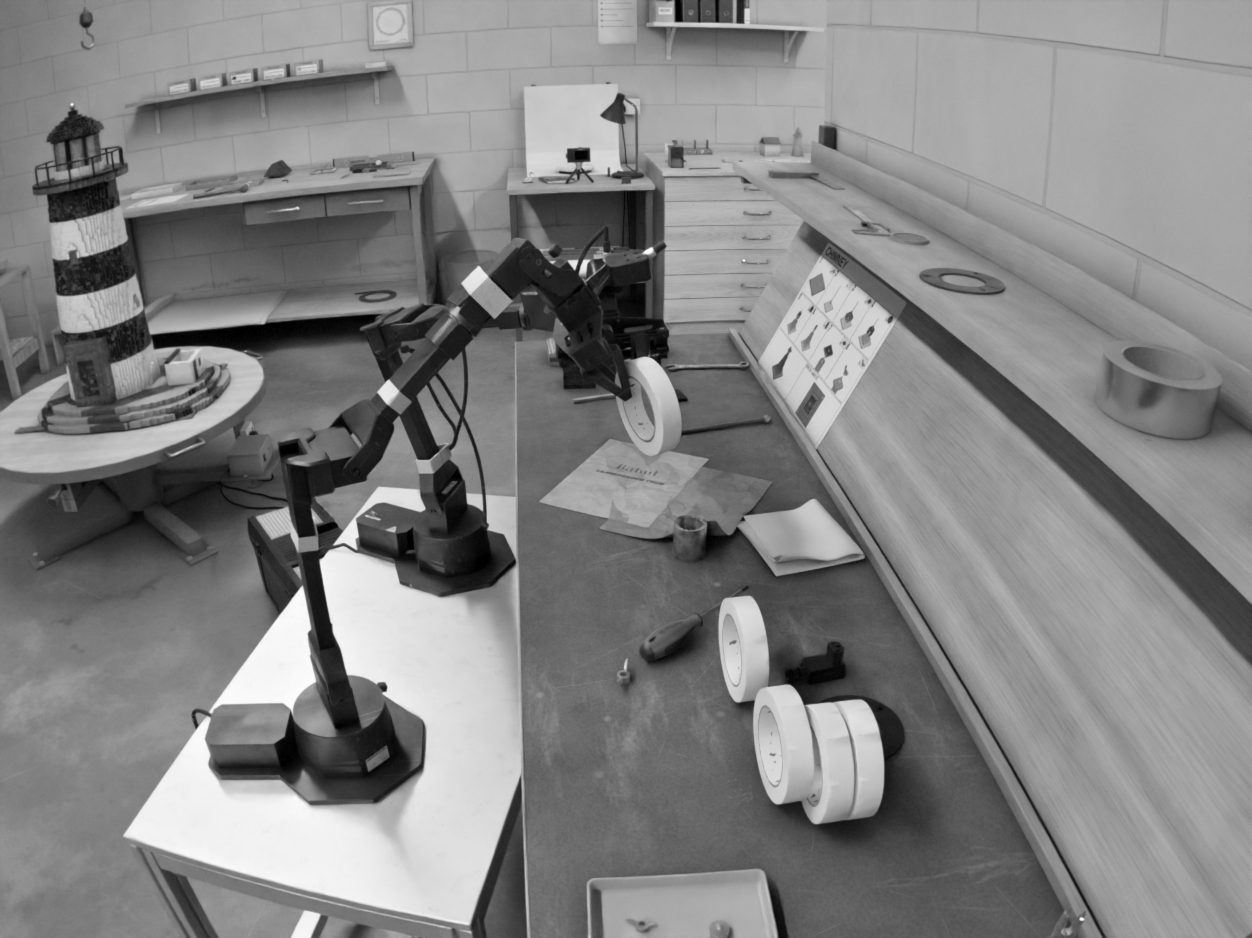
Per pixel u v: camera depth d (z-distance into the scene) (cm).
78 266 257.1
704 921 74.0
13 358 418.7
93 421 269.6
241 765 112.0
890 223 137.3
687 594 119.4
